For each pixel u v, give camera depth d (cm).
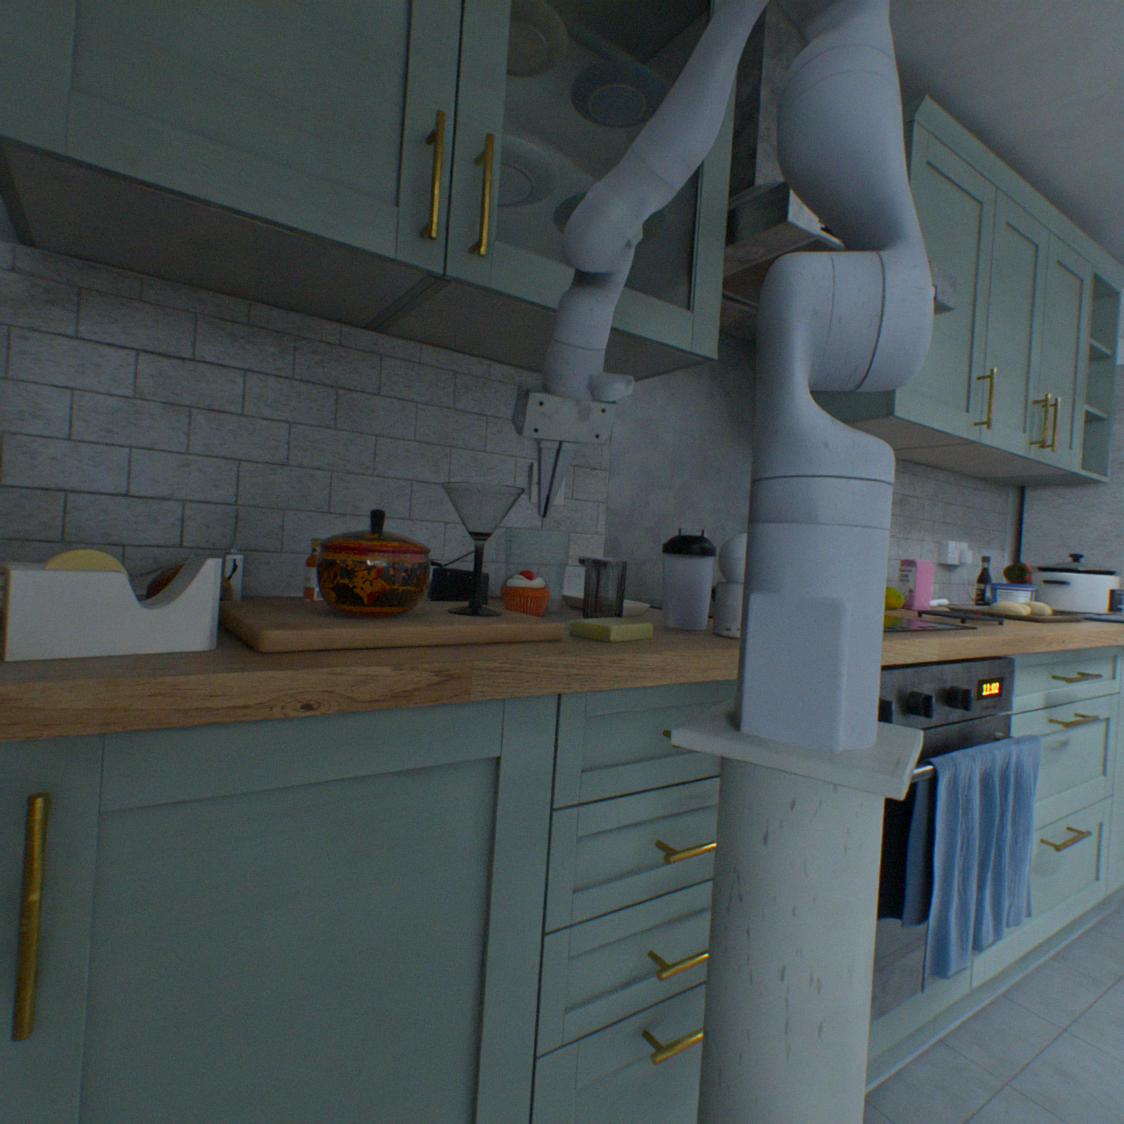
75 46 67.5
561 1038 75.3
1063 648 144.7
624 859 80.8
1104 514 241.0
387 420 119.5
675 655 77.7
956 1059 135.2
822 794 39.6
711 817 89.4
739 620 92.6
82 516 94.7
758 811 41.3
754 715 42.2
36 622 50.5
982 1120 120.5
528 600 95.2
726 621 93.8
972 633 126.7
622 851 80.6
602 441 86.2
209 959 55.1
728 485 171.3
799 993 39.7
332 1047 61.2
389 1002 64.2
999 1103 124.7
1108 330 239.2
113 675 47.4
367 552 69.5
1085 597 212.4
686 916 87.4
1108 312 239.5
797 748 39.9
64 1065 49.1
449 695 61.4
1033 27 147.9
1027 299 196.0
